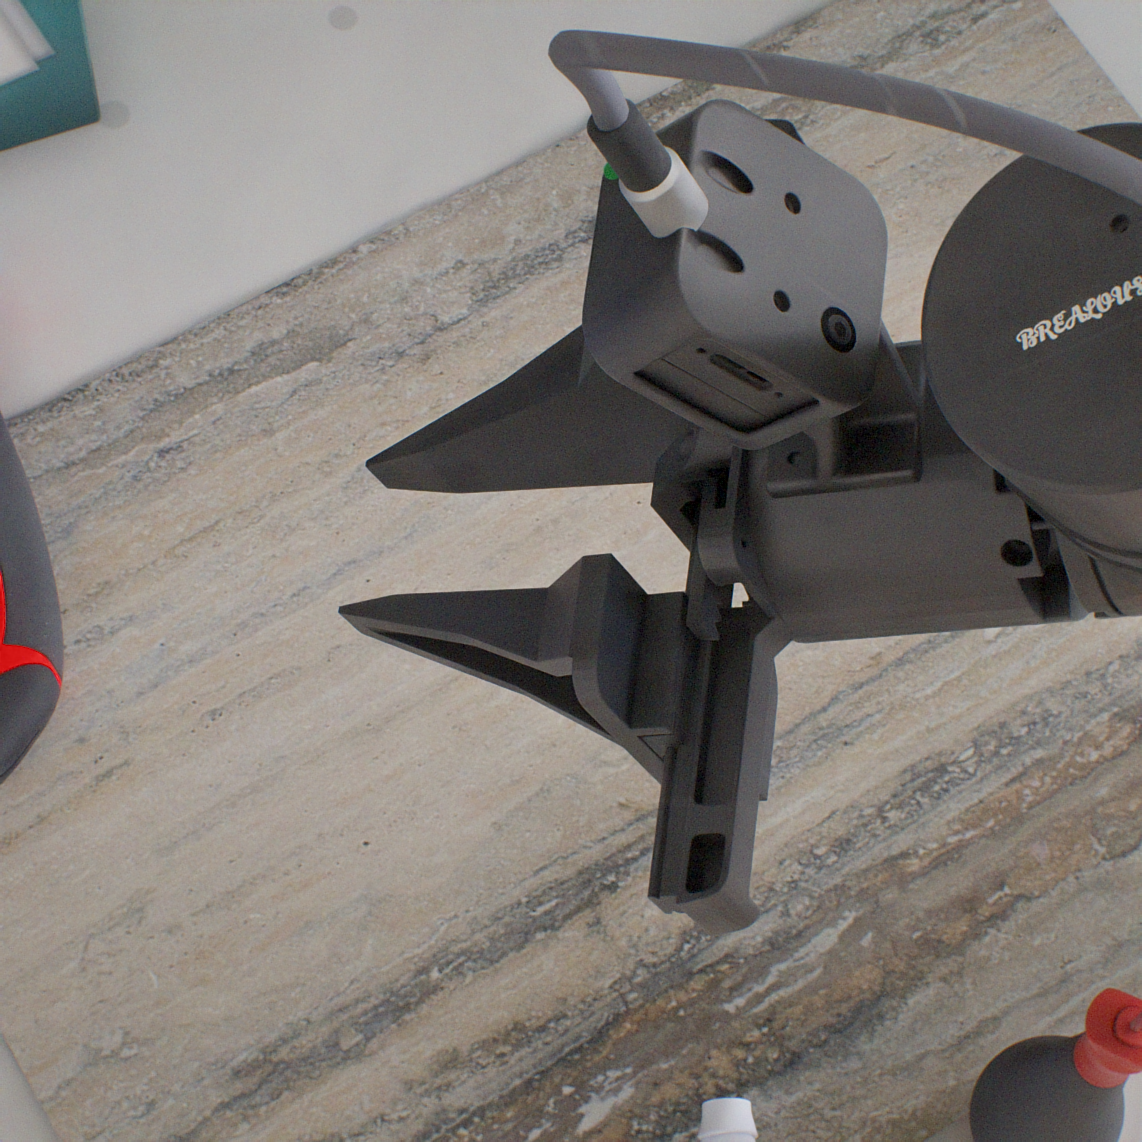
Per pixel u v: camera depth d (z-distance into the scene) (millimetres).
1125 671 772
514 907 736
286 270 808
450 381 794
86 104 812
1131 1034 611
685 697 542
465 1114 714
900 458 519
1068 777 759
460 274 808
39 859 733
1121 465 441
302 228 814
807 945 736
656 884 530
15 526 746
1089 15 858
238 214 814
